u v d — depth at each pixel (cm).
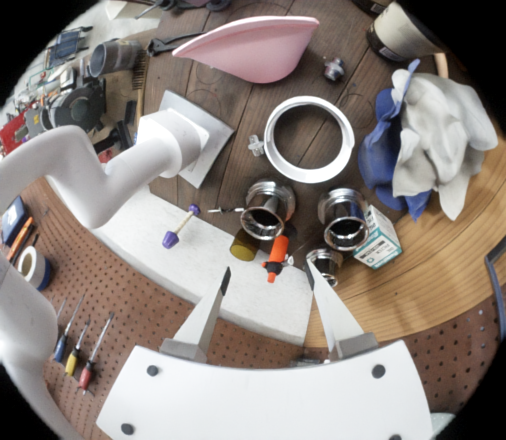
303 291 51.4
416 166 10.3
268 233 33.3
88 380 12.3
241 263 50.2
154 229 46.4
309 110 20.6
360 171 24.4
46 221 26.5
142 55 14.7
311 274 12.3
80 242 31.4
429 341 8.8
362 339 5.7
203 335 8.5
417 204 16.8
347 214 22.4
